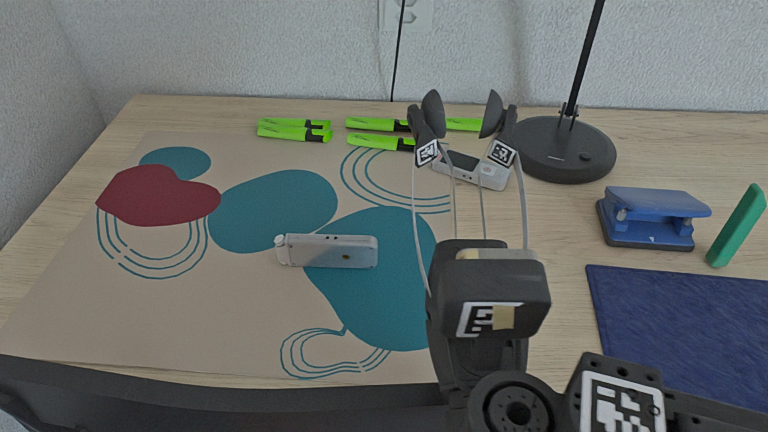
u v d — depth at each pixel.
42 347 0.556
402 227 0.685
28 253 0.664
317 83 0.936
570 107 0.788
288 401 0.364
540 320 0.259
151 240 0.674
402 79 0.916
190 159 0.804
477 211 0.711
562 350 0.547
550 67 0.876
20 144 0.823
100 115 1.025
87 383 0.376
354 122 0.855
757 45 0.820
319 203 0.723
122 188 0.754
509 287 0.246
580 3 0.800
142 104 0.936
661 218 0.664
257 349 0.550
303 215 0.705
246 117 0.898
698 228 0.680
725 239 0.598
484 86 0.911
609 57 0.855
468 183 0.756
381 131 0.860
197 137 0.849
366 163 0.790
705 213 0.594
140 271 0.634
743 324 0.563
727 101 0.890
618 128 0.856
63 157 0.924
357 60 0.899
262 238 0.673
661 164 0.782
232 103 0.934
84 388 0.373
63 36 0.909
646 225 0.666
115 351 0.551
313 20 0.856
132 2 0.863
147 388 0.373
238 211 0.713
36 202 0.864
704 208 0.602
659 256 0.644
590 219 0.696
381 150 0.814
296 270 0.632
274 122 0.856
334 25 0.859
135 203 0.728
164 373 0.534
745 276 0.618
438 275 0.332
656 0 0.787
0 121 0.781
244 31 0.880
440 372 0.307
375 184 0.752
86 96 0.979
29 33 0.830
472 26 0.840
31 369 0.385
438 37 0.857
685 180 0.754
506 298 0.243
